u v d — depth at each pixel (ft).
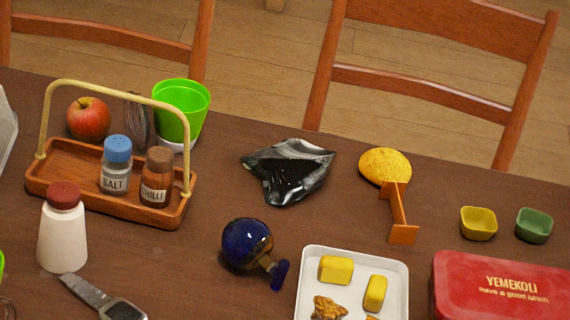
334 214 4.517
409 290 4.210
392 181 4.588
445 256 4.166
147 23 10.215
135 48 6.326
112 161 4.235
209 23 6.123
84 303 3.885
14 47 9.528
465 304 3.946
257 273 4.153
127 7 10.399
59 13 10.113
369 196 4.654
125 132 4.752
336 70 6.360
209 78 9.614
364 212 4.559
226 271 4.135
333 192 4.637
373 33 10.737
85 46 9.722
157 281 4.033
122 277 4.022
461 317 3.904
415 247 4.426
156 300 3.953
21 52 9.481
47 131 4.671
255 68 9.868
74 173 4.432
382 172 4.663
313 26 10.664
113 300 3.863
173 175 4.275
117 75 9.424
